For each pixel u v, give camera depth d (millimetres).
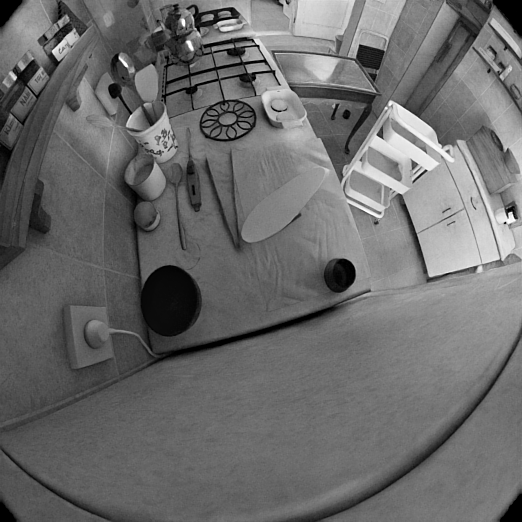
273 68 659
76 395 174
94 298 274
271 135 527
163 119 392
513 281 89
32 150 98
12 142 80
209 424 108
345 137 1612
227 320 432
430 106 997
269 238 466
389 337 157
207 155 512
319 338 255
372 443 55
